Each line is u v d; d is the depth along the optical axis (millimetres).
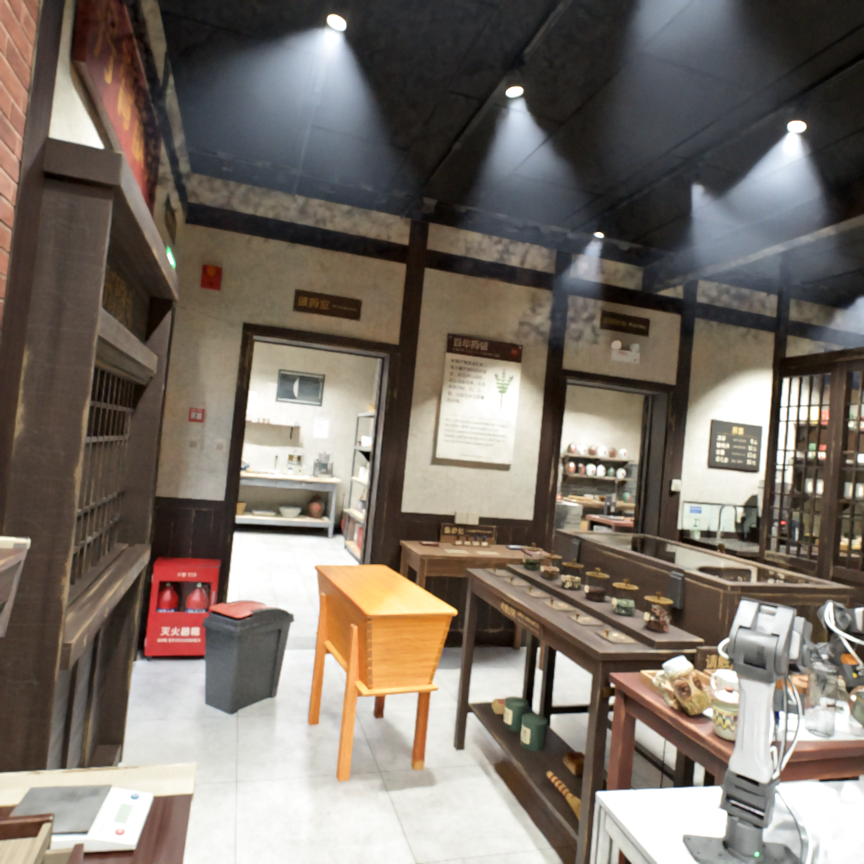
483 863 2163
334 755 2804
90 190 1405
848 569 3588
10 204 1223
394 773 2700
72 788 991
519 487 4657
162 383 2627
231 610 3179
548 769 2426
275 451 9198
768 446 4208
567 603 2493
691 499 5126
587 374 4818
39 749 1372
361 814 2380
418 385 4422
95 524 2140
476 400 4525
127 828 932
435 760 2846
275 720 3091
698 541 4894
